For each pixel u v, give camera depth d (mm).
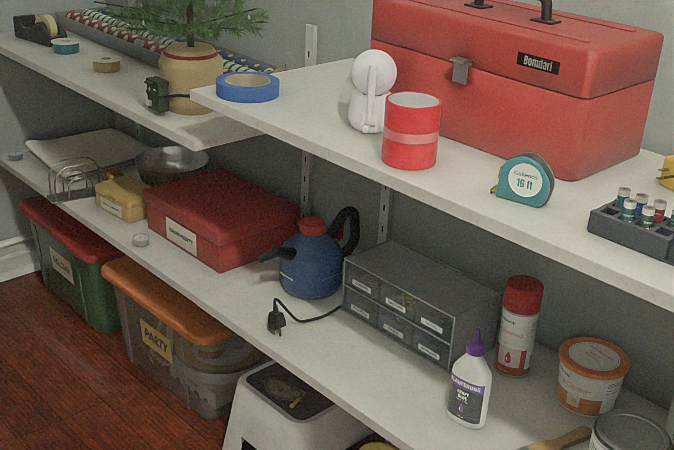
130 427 1968
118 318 2311
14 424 1958
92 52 2126
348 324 1632
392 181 1191
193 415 2017
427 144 1195
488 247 1651
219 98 1472
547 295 1576
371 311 1650
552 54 1154
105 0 2487
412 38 1331
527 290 1428
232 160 2224
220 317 1649
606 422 1208
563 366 1406
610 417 1219
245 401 1762
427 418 1386
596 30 1223
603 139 1206
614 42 1159
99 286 2225
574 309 1539
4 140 2424
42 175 2266
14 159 2343
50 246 2372
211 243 1816
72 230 2277
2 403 2024
